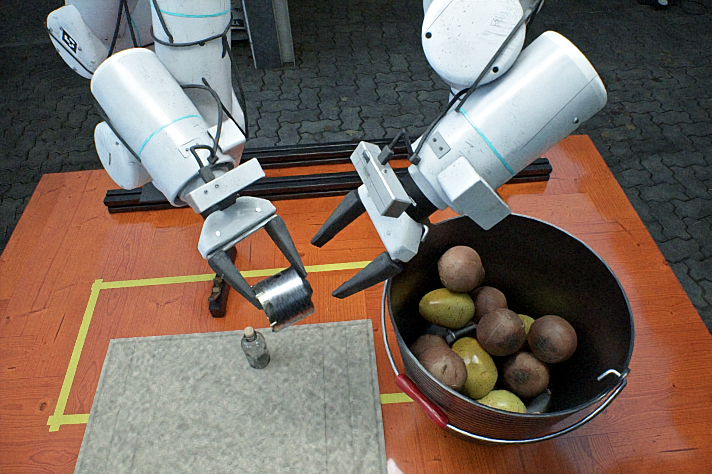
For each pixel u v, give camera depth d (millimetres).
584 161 1191
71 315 935
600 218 1064
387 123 2618
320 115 2685
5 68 3175
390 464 741
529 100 464
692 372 821
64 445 770
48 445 770
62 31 766
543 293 817
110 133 645
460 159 484
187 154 582
